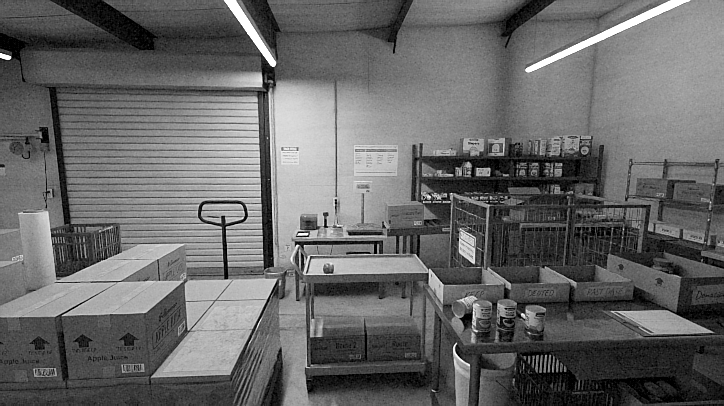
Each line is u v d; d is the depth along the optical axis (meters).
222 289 2.399
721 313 1.620
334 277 2.243
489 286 1.700
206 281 2.552
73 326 1.388
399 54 4.563
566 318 1.561
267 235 4.692
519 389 1.963
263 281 2.558
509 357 1.749
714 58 3.251
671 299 1.644
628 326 1.483
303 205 4.745
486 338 1.384
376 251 4.463
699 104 3.388
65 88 4.282
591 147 4.558
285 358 2.765
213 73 4.092
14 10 3.327
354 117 4.633
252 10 3.308
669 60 3.691
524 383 1.839
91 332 1.397
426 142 4.747
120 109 4.360
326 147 4.661
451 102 4.697
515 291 1.713
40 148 4.362
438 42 4.578
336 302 3.842
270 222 4.739
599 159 4.471
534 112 4.796
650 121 3.918
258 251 4.731
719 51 3.208
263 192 4.609
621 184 4.322
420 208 3.919
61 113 4.321
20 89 4.299
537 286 1.717
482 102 4.727
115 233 2.431
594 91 4.768
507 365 1.762
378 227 4.015
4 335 1.372
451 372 2.411
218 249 4.697
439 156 4.318
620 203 2.309
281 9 3.756
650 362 1.425
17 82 4.286
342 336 2.400
